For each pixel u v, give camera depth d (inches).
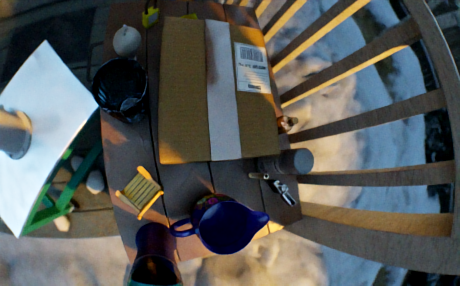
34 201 10.07
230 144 11.73
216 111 11.83
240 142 12.08
